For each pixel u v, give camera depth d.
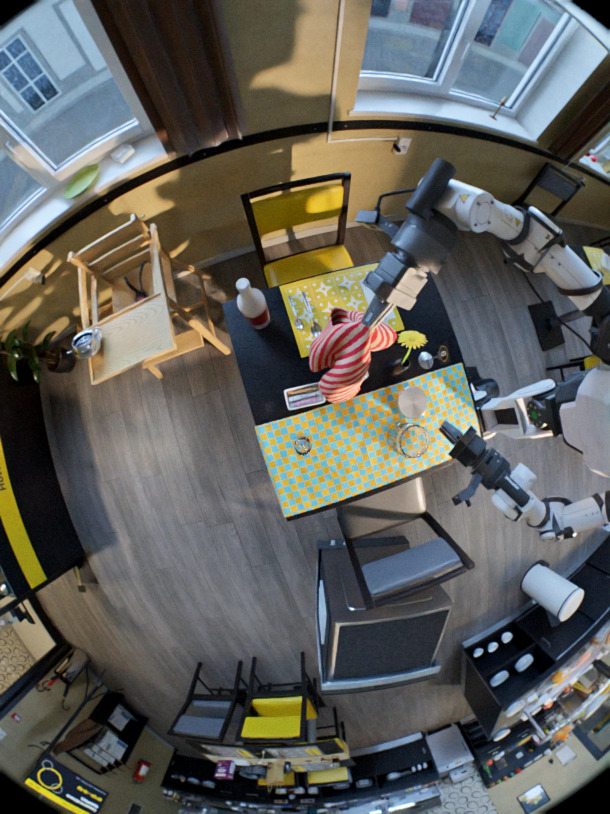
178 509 1.620
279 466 0.887
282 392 0.898
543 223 0.309
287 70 0.482
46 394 1.616
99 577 1.591
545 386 0.655
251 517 1.620
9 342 1.005
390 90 0.717
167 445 1.636
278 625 1.586
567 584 1.143
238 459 1.634
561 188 0.975
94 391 1.649
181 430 1.640
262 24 0.262
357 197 1.380
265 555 1.610
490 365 1.657
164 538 1.611
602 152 0.629
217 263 1.681
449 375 0.899
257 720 0.909
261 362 0.901
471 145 0.909
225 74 0.394
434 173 0.258
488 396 0.973
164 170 0.794
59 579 1.581
